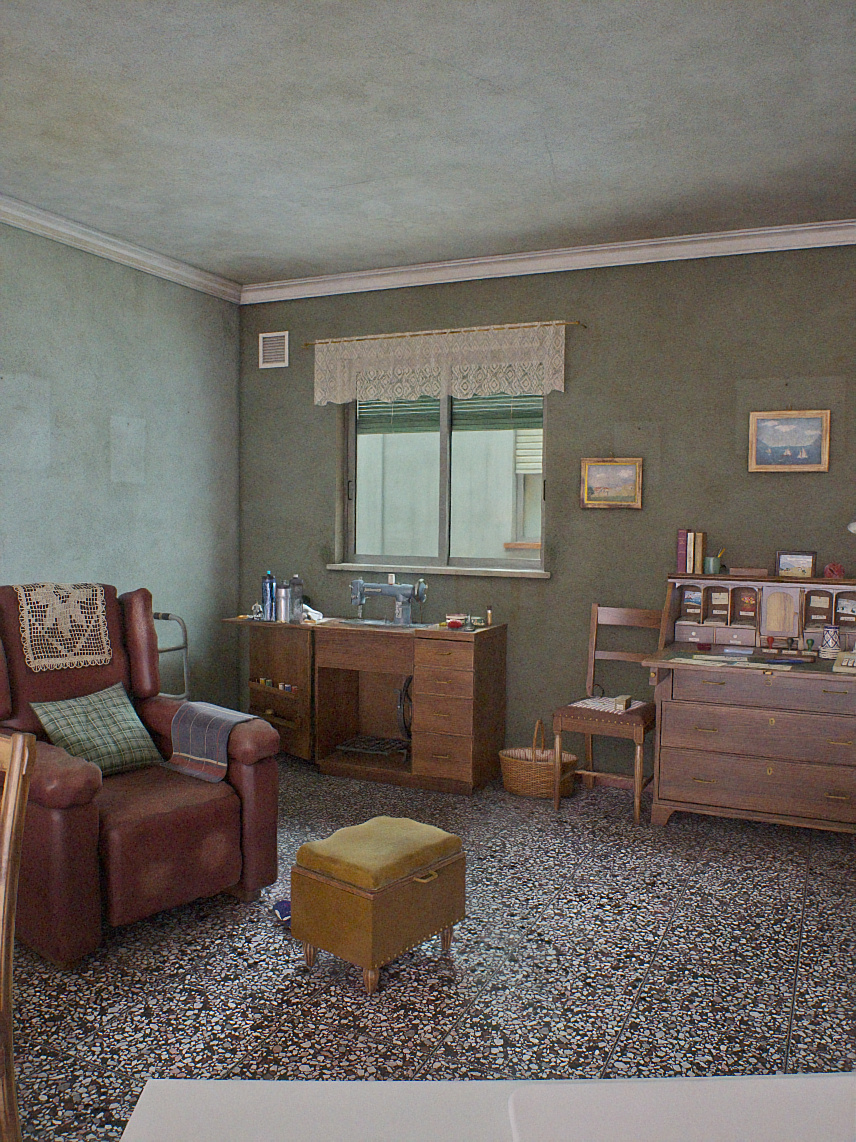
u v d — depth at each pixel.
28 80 2.616
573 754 4.333
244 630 5.277
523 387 4.435
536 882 3.230
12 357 3.759
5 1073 1.463
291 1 2.211
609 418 4.324
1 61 2.498
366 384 4.772
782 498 4.020
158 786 2.868
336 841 2.625
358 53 2.472
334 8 2.243
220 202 3.694
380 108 2.818
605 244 4.200
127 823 2.609
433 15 2.273
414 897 2.532
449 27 2.331
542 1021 2.320
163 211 3.805
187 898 2.749
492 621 4.631
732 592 4.024
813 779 3.588
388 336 4.722
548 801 4.168
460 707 4.178
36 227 3.812
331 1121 0.669
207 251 4.396
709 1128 0.648
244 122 2.924
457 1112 0.681
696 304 4.127
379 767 4.425
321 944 2.522
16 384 3.785
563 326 4.342
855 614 3.901
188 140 3.068
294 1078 2.063
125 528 4.413
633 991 2.473
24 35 2.359
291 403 5.059
